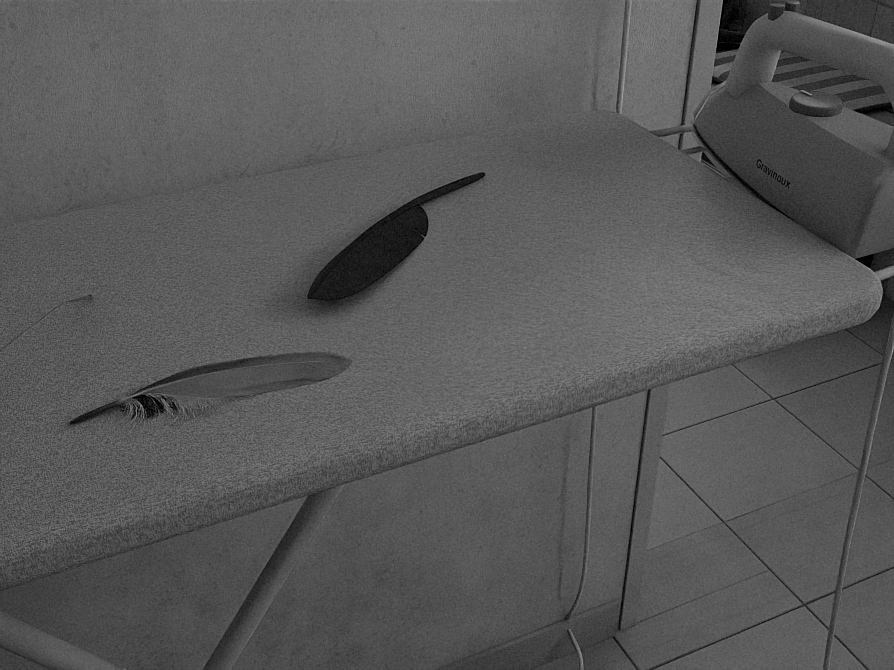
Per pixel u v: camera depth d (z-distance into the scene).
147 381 0.643
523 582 1.423
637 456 1.389
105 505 0.551
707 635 1.575
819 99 0.846
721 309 0.704
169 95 0.874
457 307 0.710
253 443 0.592
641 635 1.577
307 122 0.940
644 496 1.434
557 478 1.342
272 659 1.286
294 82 0.916
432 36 0.950
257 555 1.186
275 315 0.704
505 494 1.315
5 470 0.575
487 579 1.387
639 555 1.501
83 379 0.645
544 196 0.848
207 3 0.849
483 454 1.260
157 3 0.832
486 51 0.981
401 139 0.990
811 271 0.745
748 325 0.690
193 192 0.861
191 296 0.725
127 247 0.784
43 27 0.806
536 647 1.502
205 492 0.563
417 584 1.331
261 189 0.864
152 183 0.907
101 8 0.816
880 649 1.550
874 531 1.753
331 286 0.710
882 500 1.815
